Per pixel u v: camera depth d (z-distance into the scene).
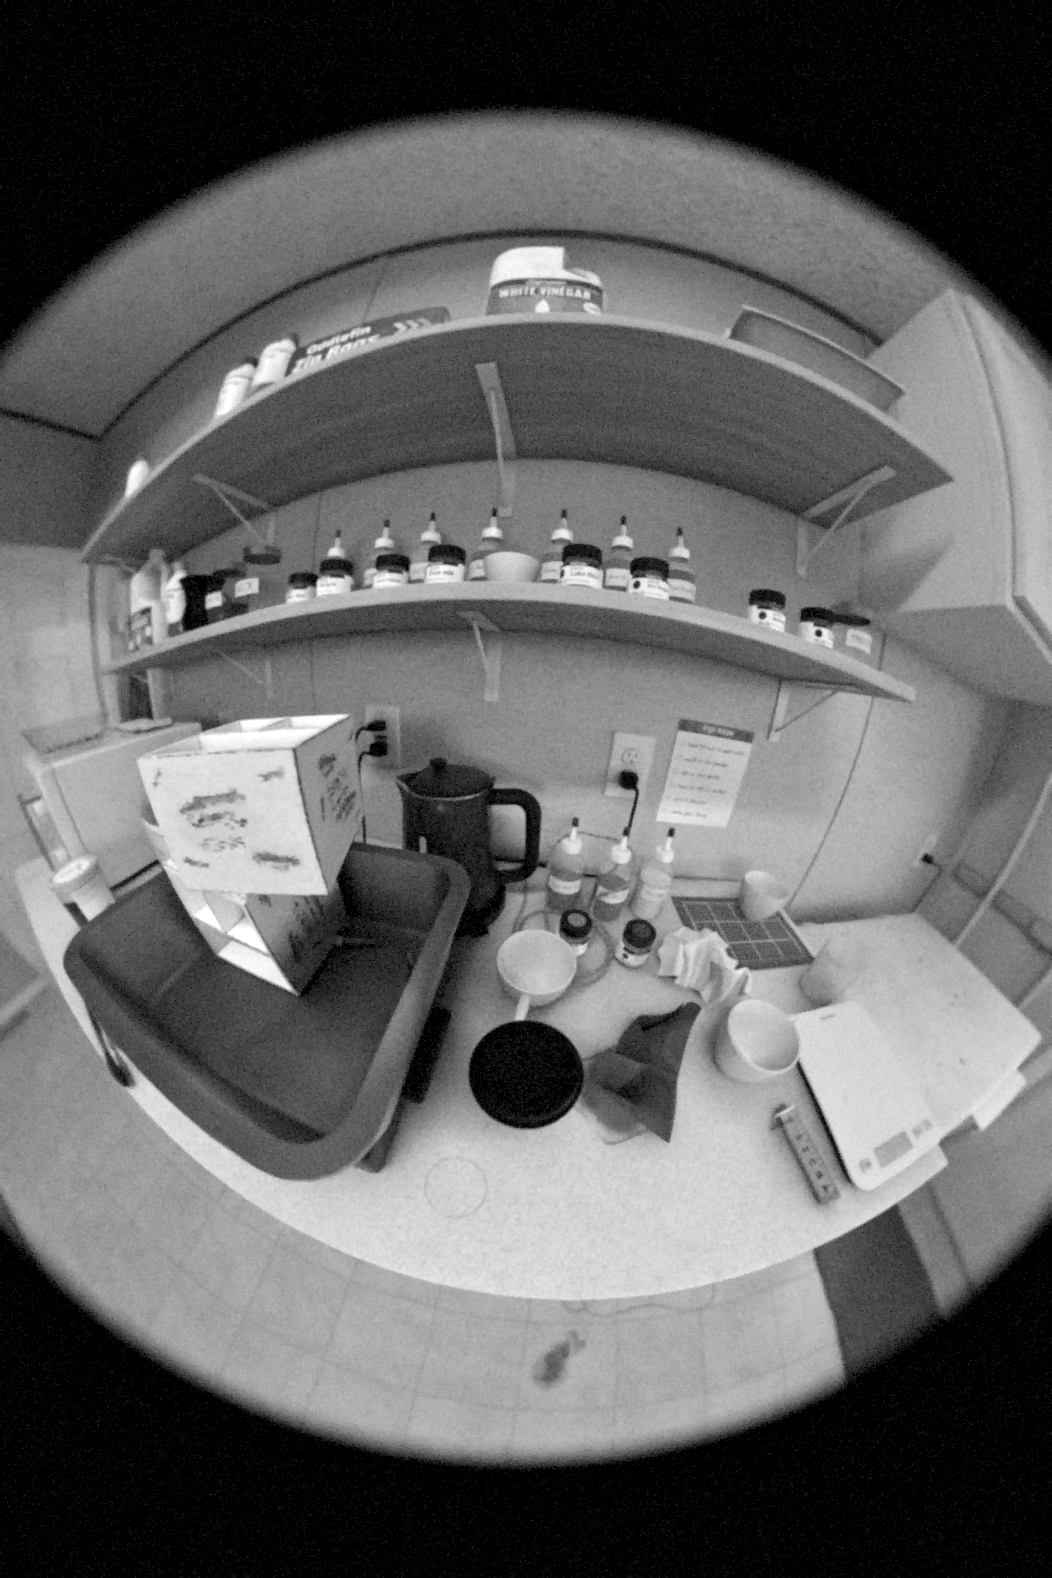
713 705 0.447
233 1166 0.078
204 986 0.169
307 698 0.523
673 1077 0.211
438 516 0.381
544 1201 0.113
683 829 0.537
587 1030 0.274
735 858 0.547
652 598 0.234
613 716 0.478
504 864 0.575
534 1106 0.131
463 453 0.315
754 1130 0.140
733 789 0.493
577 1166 0.141
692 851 0.552
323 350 0.110
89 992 0.061
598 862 0.585
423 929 0.301
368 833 0.631
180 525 0.293
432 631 0.459
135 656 0.313
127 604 0.692
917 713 0.357
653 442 0.249
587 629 0.365
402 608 0.286
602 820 0.550
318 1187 0.093
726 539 0.338
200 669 0.529
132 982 0.116
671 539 0.356
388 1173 0.120
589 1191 0.119
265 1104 0.106
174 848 0.130
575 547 0.247
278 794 0.143
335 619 0.318
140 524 0.222
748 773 0.479
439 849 0.359
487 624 0.372
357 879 0.290
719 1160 0.124
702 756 0.480
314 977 0.223
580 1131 0.171
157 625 0.355
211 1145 0.083
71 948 0.072
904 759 0.400
